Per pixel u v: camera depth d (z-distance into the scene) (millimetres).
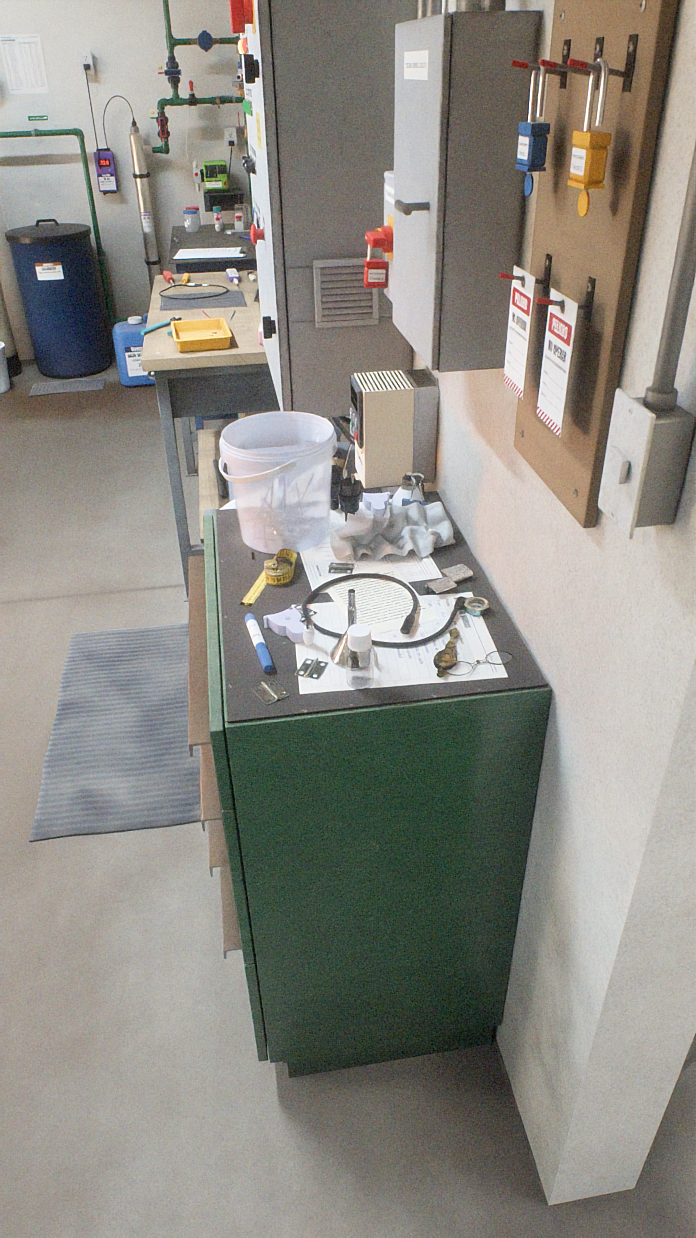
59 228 4716
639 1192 1376
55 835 2043
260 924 1273
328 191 1515
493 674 1123
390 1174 1407
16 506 3602
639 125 706
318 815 1163
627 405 717
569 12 812
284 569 1334
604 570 911
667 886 925
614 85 741
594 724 981
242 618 1249
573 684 1033
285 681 1120
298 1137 1460
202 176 4870
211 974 1728
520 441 1080
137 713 2425
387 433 1554
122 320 5252
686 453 709
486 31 917
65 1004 1677
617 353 808
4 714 2440
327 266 1572
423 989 1437
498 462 1234
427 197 1046
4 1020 1651
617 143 747
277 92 1418
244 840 1167
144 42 4595
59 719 2409
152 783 2187
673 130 688
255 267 3666
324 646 1185
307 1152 1439
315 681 1118
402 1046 1547
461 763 1151
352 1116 1488
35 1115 1498
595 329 831
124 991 1699
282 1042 1459
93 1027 1636
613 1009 1052
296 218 1531
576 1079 1166
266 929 1282
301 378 1695
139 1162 1430
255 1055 1584
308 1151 1440
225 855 1275
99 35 4545
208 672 1158
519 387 979
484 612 1238
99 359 5106
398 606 1266
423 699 1085
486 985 1461
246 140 4856
